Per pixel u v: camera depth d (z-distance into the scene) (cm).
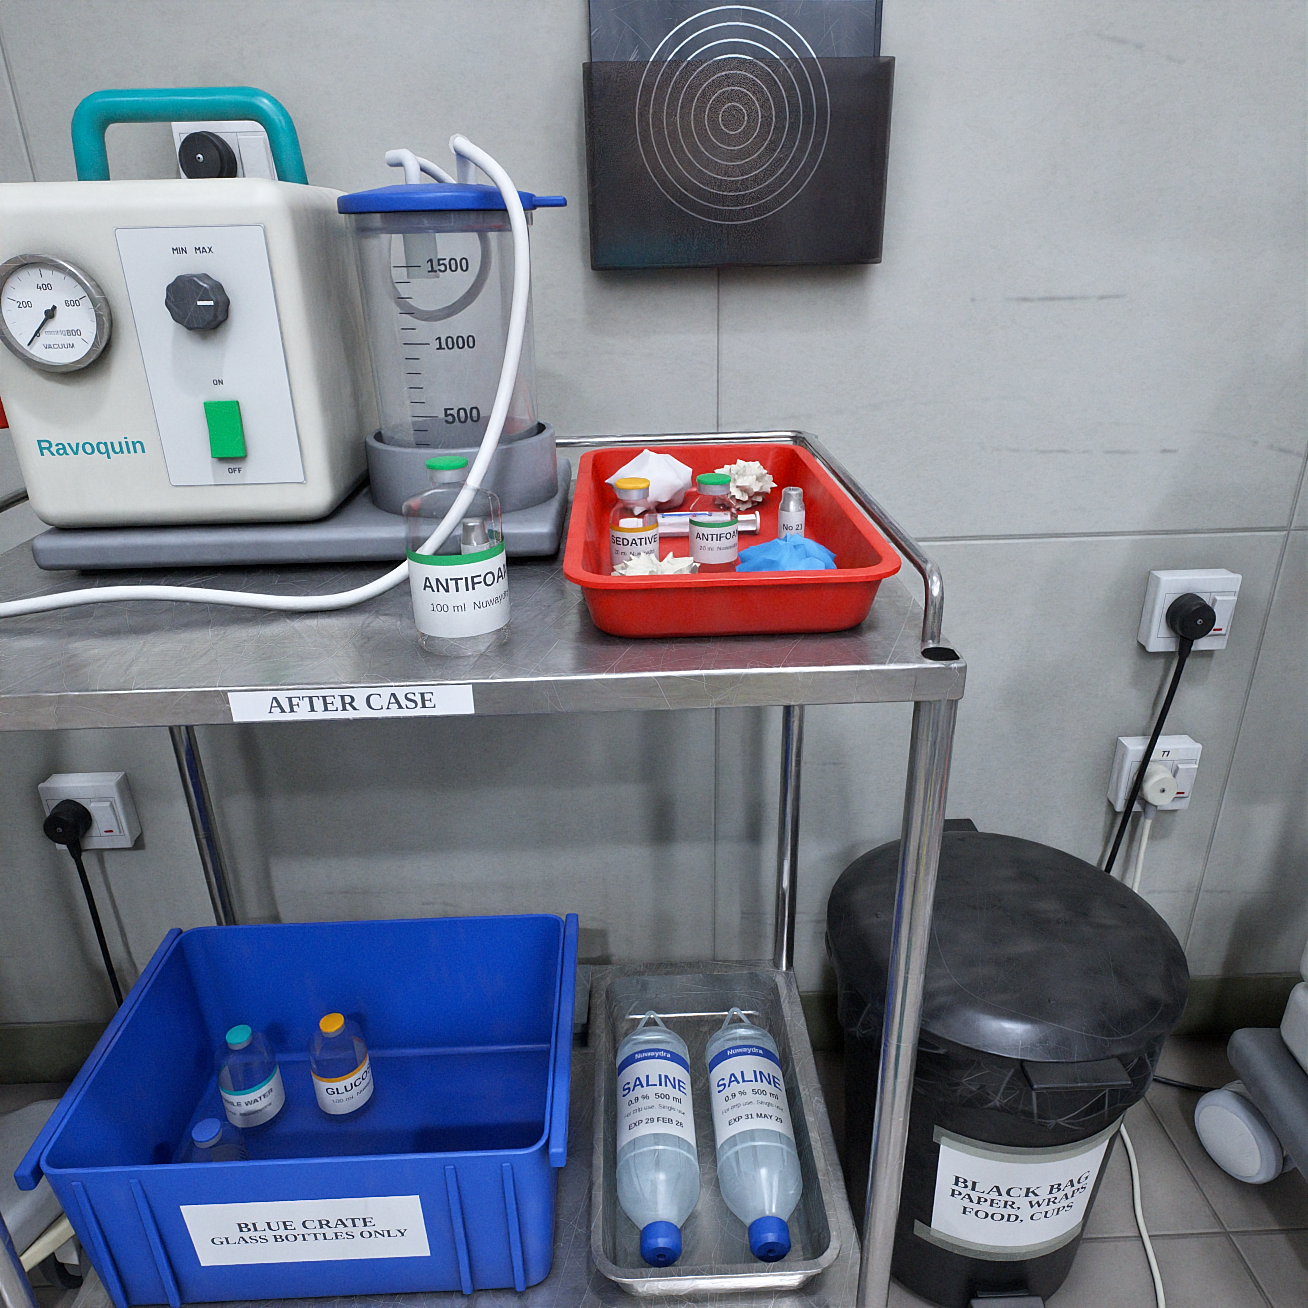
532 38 81.6
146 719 48.2
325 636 53.4
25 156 83.8
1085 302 91.5
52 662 50.9
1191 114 85.5
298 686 47.8
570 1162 85.2
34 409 58.9
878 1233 65.3
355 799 110.4
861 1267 67.9
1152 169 87.1
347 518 64.5
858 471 97.2
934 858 53.3
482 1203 70.1
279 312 57.4
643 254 86.2
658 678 48.2
